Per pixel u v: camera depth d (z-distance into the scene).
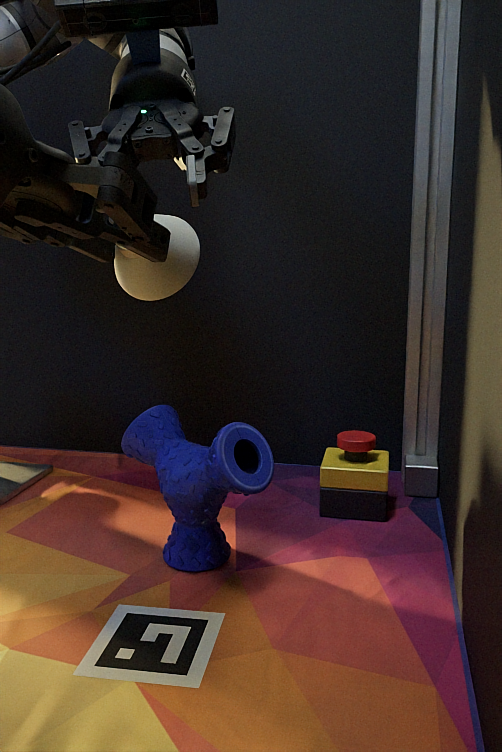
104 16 0.496
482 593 0.381
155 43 0.521
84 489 0.737
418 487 0.706
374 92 0.711
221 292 0.793
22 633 0.464
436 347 0.712
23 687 0.407
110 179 0.296
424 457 0.730
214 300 0.796
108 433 0.864
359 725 0.373
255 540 0.607
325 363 0.782
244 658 0.434
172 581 0.534
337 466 0.649
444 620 0.476
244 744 0.359
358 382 0.778
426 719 0.377
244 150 0.753
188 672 0.420
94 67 0.772
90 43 0.767
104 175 0.297
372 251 0.745
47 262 0.834
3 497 0.696
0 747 0.358
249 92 0.740
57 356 0.858
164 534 0.621
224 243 0.780
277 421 0.810
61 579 0.538
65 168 0.301
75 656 0.437
